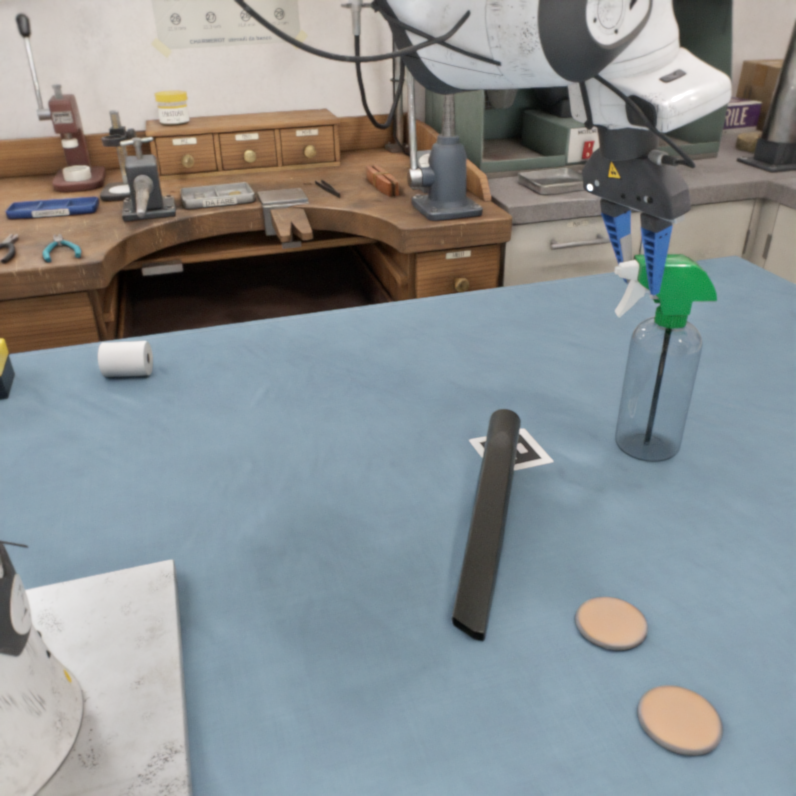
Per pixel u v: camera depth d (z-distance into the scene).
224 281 1.651
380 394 0.924
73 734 0.500
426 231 1.234
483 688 0.550
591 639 0.582
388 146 1.714
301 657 0.577
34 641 0.481
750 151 1.645
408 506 0.734
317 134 1.558
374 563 0.665
